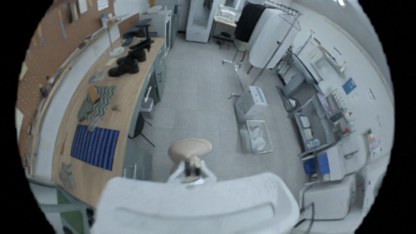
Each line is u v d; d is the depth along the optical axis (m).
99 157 0.401
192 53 2.404
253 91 1.378
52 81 0.200
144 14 1.210
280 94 2.337
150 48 0.926
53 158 0.209
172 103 1.625
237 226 0.057
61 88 0.325
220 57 2.561
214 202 0.079
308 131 1.617
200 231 0.055
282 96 2.315
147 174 0.884
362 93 0.522
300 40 1.853
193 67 2.136
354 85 0.684
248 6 1.068
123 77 0.688
